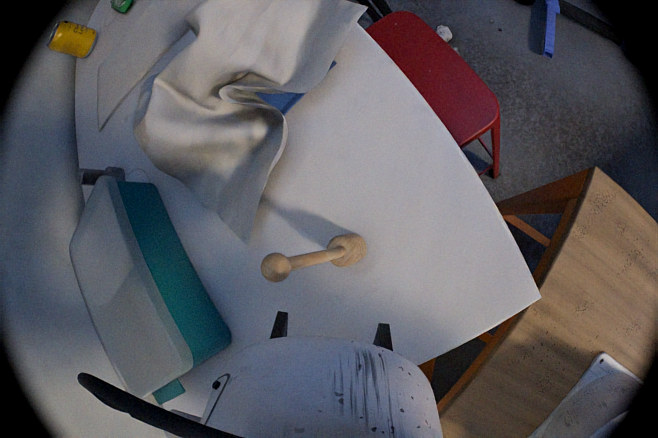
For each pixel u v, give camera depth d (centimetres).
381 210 22.0
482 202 19.5
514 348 22.0
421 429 6.8
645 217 16.7
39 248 29.0
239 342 27.0
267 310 25.7
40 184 32.3
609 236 18.5
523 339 21.7
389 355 9.2
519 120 94.7
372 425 6.5
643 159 72.6
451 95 44.4
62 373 24.0
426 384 8.9
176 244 28.2
